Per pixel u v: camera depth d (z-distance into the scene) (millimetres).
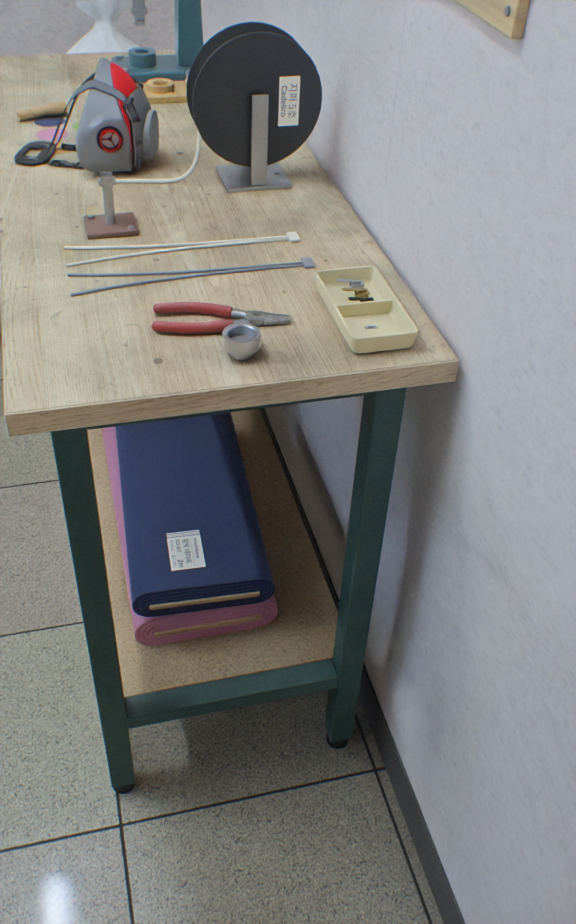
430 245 1076
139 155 1356
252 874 1410
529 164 830
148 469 1619
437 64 991
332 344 1031
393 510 1343
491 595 1040
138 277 1133
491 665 1067
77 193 1316
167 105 1611
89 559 1129
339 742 1584
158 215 1270
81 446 1011
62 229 1227
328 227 1260
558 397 835
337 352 1018
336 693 1472
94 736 1588
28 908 1359
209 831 1462
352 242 1227
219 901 1377
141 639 1455
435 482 1163
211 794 1511
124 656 1457
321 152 1454
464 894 1266
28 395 936
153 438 1686
